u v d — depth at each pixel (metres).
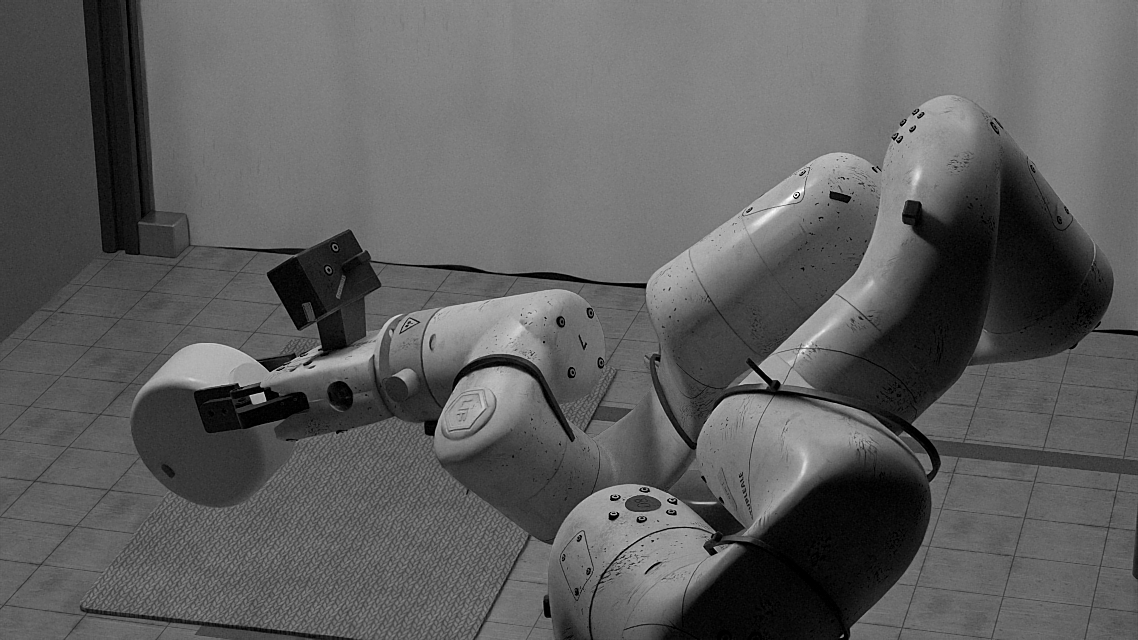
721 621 1.541
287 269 1.953
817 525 1.543
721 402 1.650
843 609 1.568
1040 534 2.347
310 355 1.992
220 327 2.750
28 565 2.314
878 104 2.703
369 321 2.760
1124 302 2.714
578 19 2.749
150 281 2.857
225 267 2.889
